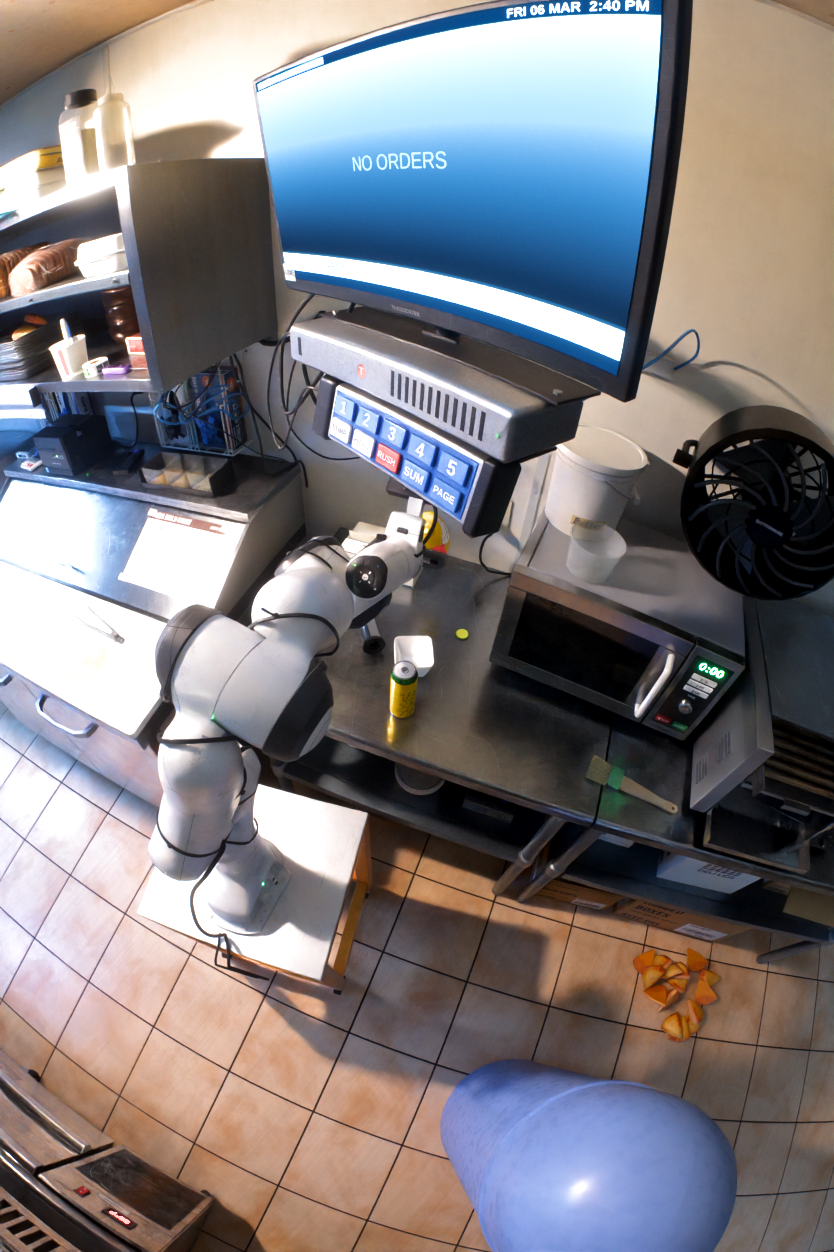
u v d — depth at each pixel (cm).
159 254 64.1
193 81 55.7
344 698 112.2
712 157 46.9
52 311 116.2
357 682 115.0
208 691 50.1
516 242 30.9
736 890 121.7
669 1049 130.5
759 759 76.1
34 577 129.8
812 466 82.2
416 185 32.7
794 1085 112.8
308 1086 125.7
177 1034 131.7
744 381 77.4
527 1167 54.4
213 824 63.8
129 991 138.3
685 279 67.9
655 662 92.5
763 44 23.7
